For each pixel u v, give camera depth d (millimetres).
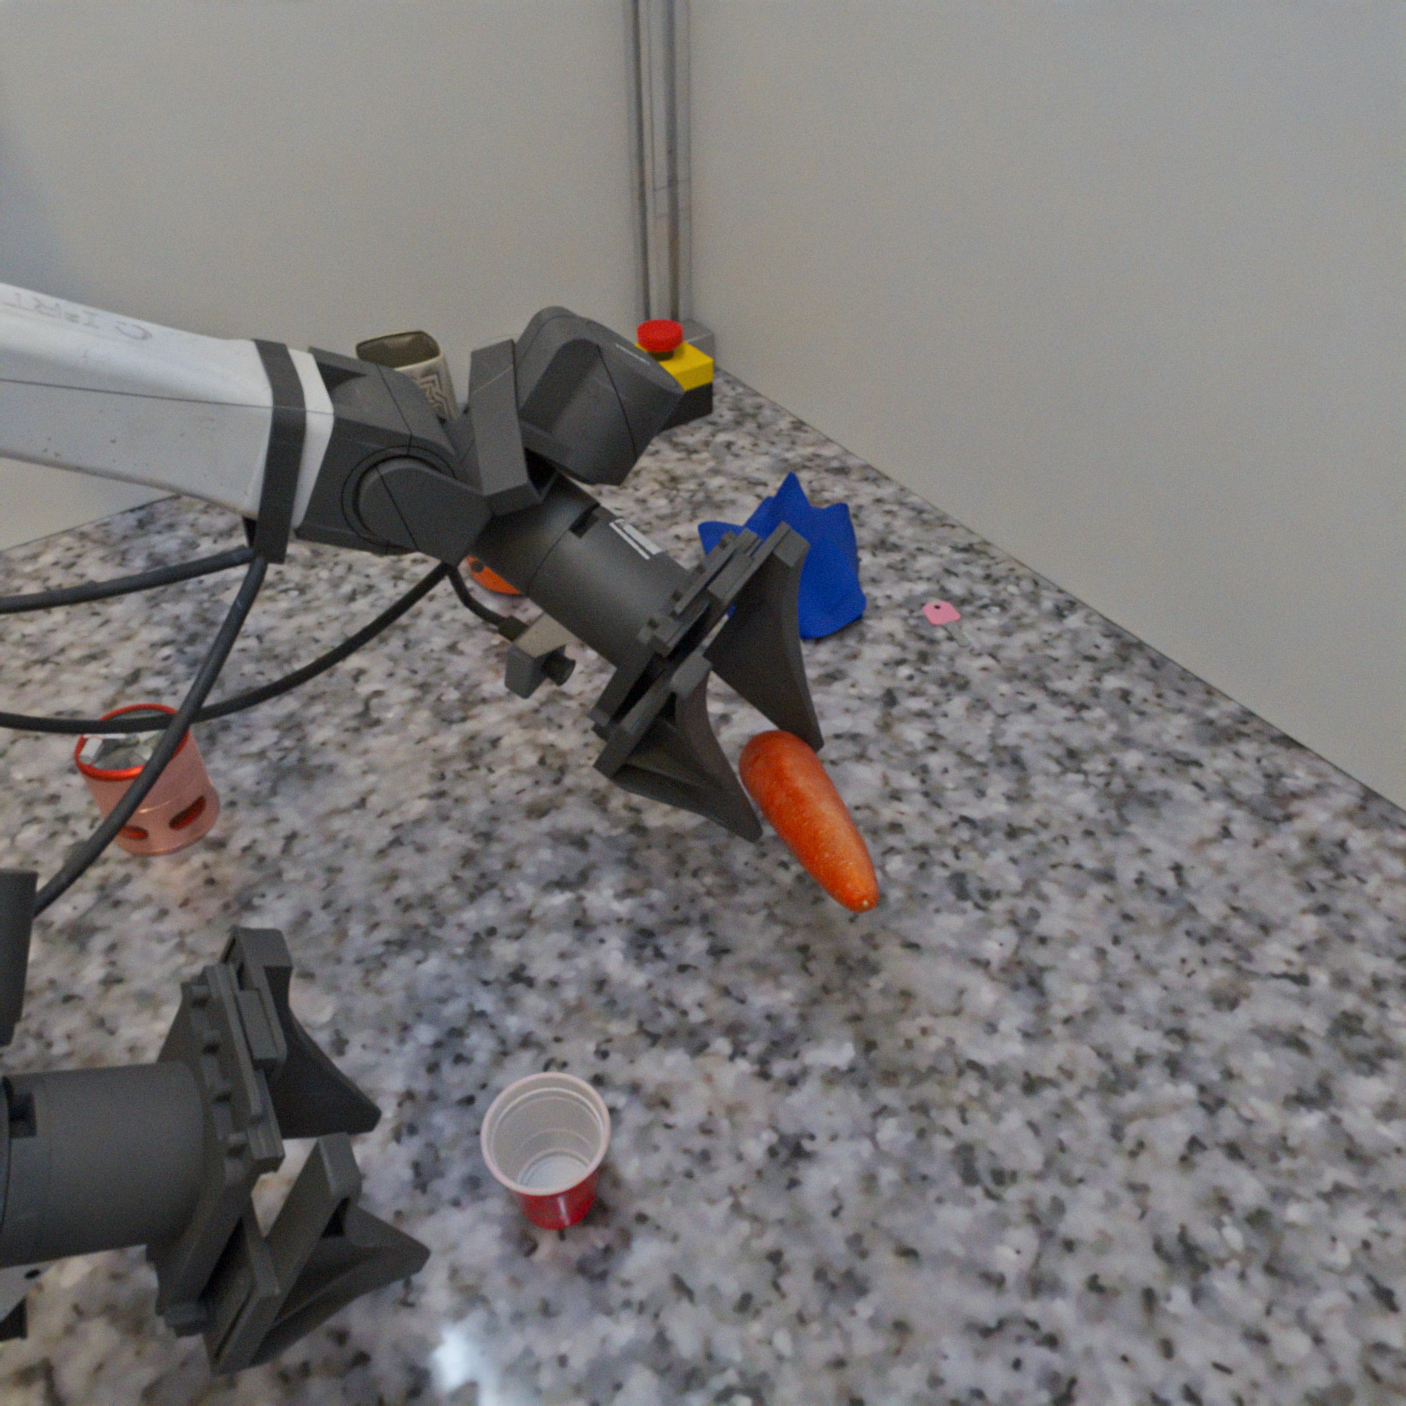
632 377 507
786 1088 589
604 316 1146
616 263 1120
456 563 517
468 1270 527
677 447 1044
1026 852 697
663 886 684
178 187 872
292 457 461
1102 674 812
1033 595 878
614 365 505
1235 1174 552
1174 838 703
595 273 1113
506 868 696
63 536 960
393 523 493
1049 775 743
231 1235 405
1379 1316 505
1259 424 694
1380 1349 496
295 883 691
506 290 1071
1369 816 713
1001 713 785
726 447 1042
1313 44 588
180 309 920
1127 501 798
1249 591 745
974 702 793
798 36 884
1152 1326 504
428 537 503
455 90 946
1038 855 695
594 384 509
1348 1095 580
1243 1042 603
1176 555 782
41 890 431
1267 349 671
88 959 654
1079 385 793
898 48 809
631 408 514
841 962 643
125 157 842
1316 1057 596
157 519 975
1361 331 623
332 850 709
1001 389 854
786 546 543
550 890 683
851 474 1005
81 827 726
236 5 829
